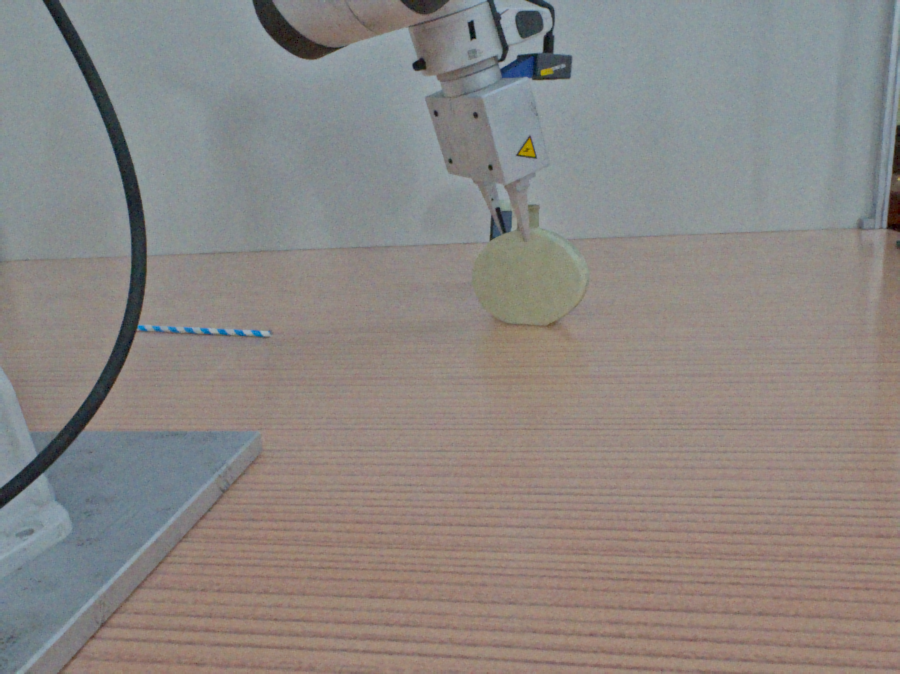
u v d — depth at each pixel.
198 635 0.325
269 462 0.500
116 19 1.446
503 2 1.343
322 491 0.453
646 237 1.406
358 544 0.391
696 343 0.711
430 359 0.711
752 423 0.516
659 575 0.349
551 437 0.513
